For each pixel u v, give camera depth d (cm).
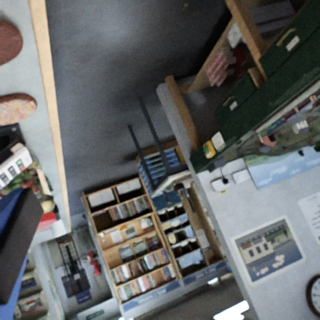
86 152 407.8
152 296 597.1
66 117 296.3
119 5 188.3
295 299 273.6
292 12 208.9
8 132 65.0
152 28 220.7
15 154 64.1
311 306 271.2
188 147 292.5
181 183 323.7
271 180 298.2
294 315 269.7
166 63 273.2
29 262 581.0
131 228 645.1
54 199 138.0
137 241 636.9
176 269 614.7
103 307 768.5
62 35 193.6
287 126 241.3
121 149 452.1
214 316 462.8
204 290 658.8
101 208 644.3
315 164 312.2
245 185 293.3
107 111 317.8
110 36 211.6
